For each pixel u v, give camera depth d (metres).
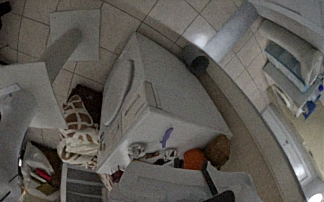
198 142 0.629
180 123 0.469
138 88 0.506
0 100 0.257
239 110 0.803
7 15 0.461
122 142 0.481
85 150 1.158
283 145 2.030
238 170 0.683
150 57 0.729
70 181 1.680
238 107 0.816
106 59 1.119
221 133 0.632
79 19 0.799
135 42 0.826
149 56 0.731
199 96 0.793
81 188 1.769
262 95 2.171
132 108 0.495
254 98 2.154
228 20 1.066
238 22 1.087
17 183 0.196
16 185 0.187
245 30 1.161
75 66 1.074
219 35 1.171
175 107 0.502
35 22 0.662
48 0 0.597
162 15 0.961
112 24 0.922
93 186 1.941
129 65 0.711
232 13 1.017
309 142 1.115
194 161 0.602
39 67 0.298
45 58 0.470
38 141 1.668
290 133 1.918
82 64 1.082
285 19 0.668
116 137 0.546
